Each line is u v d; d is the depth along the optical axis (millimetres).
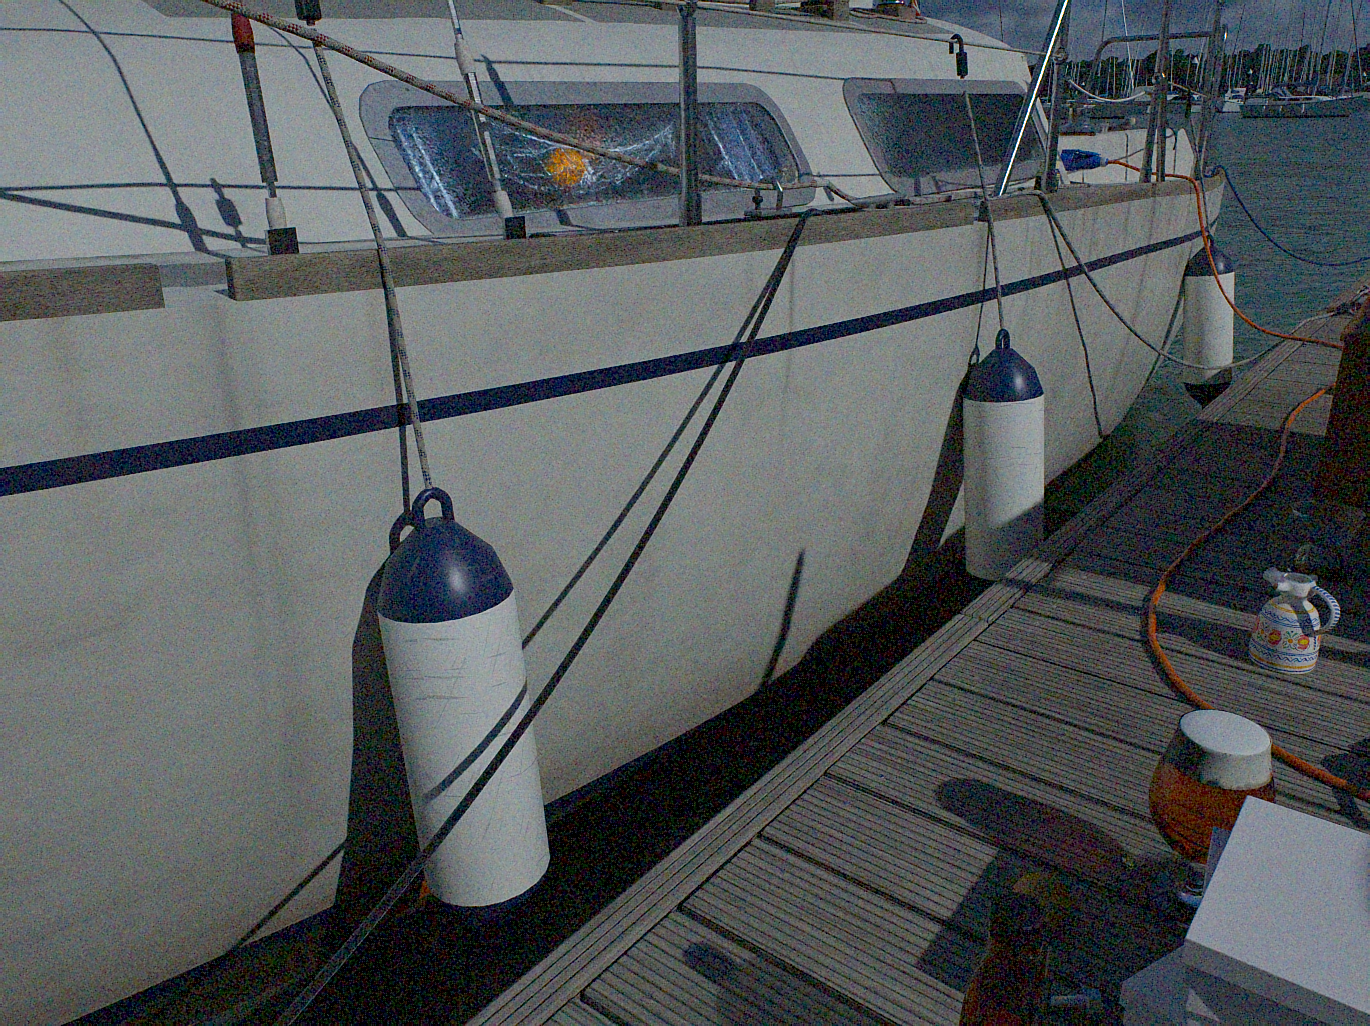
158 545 979
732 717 1986
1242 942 664
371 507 1114
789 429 1583
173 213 1210
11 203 1116
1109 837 998
